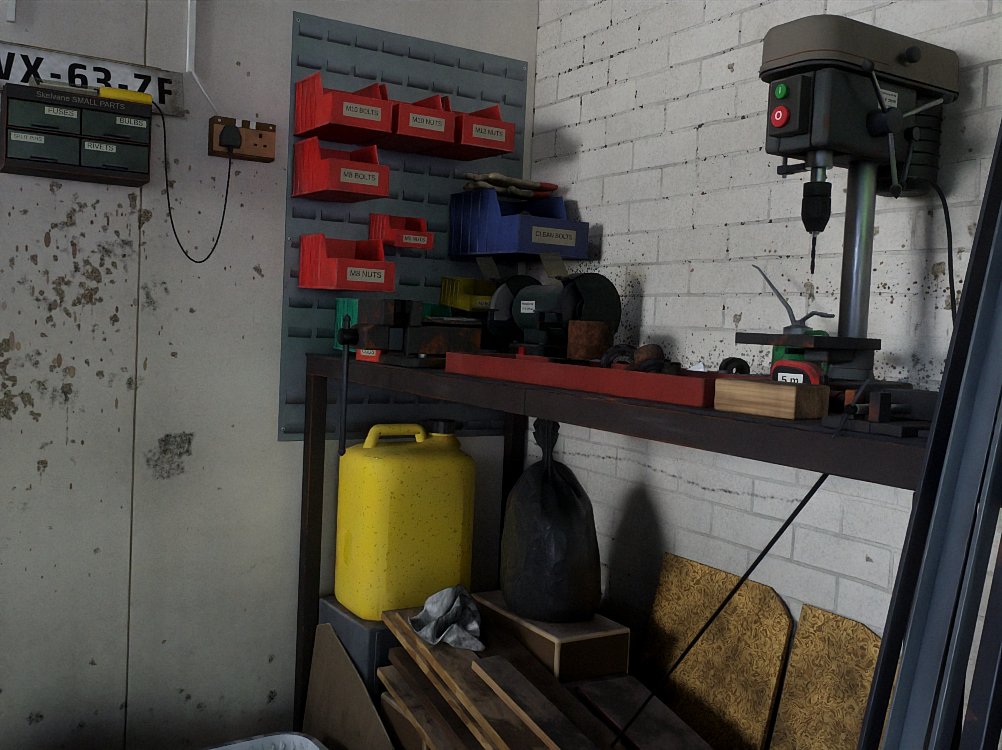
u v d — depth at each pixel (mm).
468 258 2620
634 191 2329
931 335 1646
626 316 2347
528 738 1692
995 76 1555
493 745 1692
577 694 1890
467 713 1771
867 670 1712
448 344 1982
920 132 1517
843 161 1563
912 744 862
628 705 1852
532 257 2457
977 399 896
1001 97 1546
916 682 873
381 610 2211
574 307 2203
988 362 896
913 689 874
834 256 1821
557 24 2620
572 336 2079
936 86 1538
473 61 2590
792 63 1447
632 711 1834
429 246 2379
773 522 1939
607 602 2394
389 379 1983
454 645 1934
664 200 2236
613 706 1840
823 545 1833
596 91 2465
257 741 2138
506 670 1861
